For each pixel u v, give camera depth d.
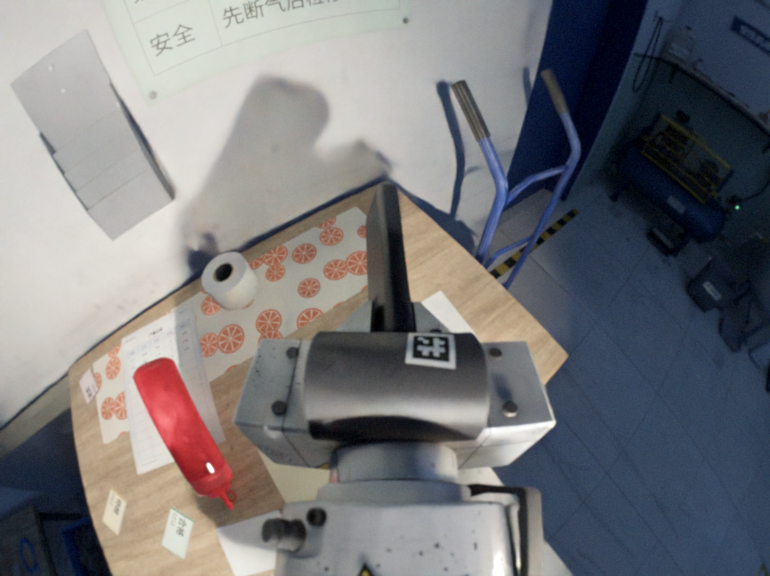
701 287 1.330
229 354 0.467
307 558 0.058
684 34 0.877
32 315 0.334
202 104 0.359
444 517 0.063
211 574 0.261
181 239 0.504
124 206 0.344
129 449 0.360
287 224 0.658
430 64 0.540
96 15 0.162
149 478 0.337
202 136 0.397
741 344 1.130
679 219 1.518
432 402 0.092
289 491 0.346
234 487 0.346
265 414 0.101
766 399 0.899
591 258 1.668
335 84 0.470
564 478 1.005
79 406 0.392
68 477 0.588
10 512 0.461
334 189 0.667
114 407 0.400
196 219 0.498
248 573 0.269
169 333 0.488
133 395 0.415
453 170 0.884
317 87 0.455
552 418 0.096
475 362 0.097
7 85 0.125
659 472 0.910
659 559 0.639
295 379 0.114
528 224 1.838
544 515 0.925
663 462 0.932
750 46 0.546
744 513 0.556
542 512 0.934
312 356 0.099
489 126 0.817
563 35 0.896
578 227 1.821
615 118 1.452
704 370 1.152
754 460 0.717
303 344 0.128
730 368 1.111
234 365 0.456
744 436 0.836
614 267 1.622
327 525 0.064
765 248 0.942
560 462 1.049
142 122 0.314
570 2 0.750
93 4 0.148
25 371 0.365
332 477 0.097
